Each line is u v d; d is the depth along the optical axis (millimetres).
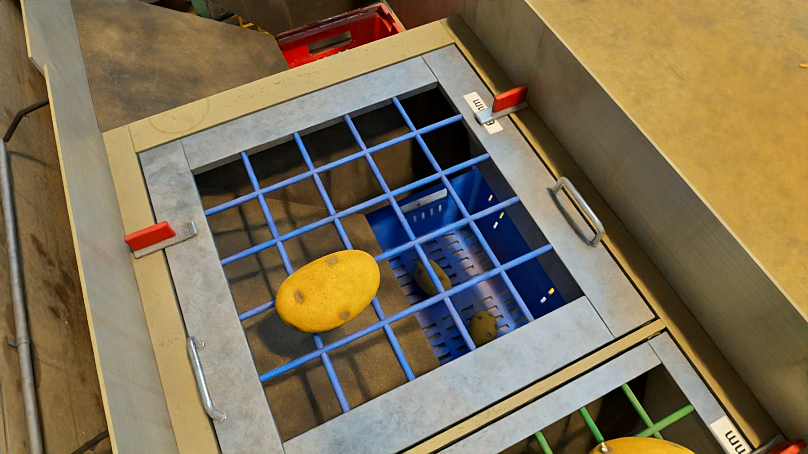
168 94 838
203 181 749
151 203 642
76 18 843
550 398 518
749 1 2068
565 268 591
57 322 1173
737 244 465
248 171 655
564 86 617
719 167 1665
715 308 523
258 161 766
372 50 756
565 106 631
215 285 577
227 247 709
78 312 1296
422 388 523
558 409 512
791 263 1498
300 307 516
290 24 1104
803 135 1731
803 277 1476
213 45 979
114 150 668
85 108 702
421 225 1060
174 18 972
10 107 1383
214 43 985
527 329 552
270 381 619
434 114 844
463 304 1009
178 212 623
